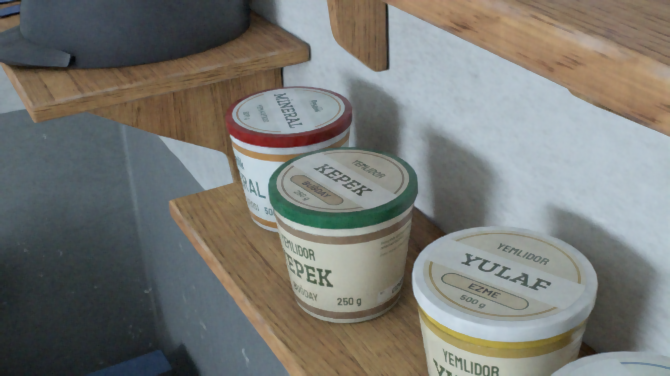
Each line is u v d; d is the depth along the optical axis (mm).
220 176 1423
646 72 245
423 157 824
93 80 915
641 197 580
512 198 712
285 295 740
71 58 938
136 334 2232
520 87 665
